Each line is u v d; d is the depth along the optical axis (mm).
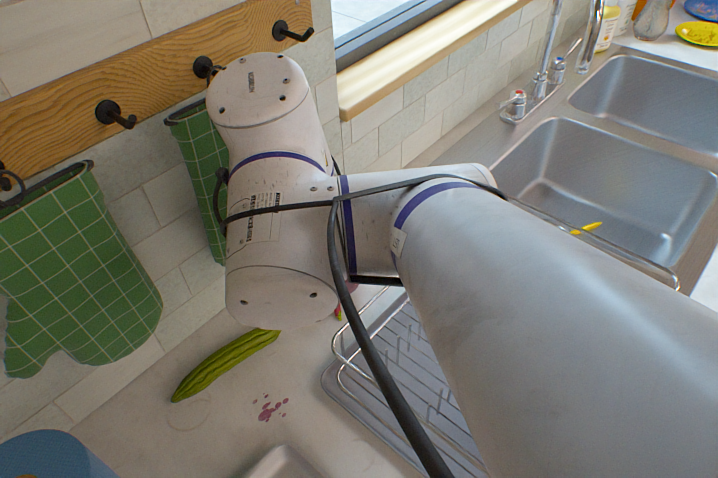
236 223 433
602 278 173
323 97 778
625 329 141
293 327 459
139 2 503
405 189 420
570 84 1292
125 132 556
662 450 104
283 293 396
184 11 541
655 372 122
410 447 648
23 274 483
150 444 687
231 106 451
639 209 1189
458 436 673
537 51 1349
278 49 642
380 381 153
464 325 204
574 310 159
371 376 717
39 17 442
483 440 170
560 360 145
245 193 442
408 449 664
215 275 783
